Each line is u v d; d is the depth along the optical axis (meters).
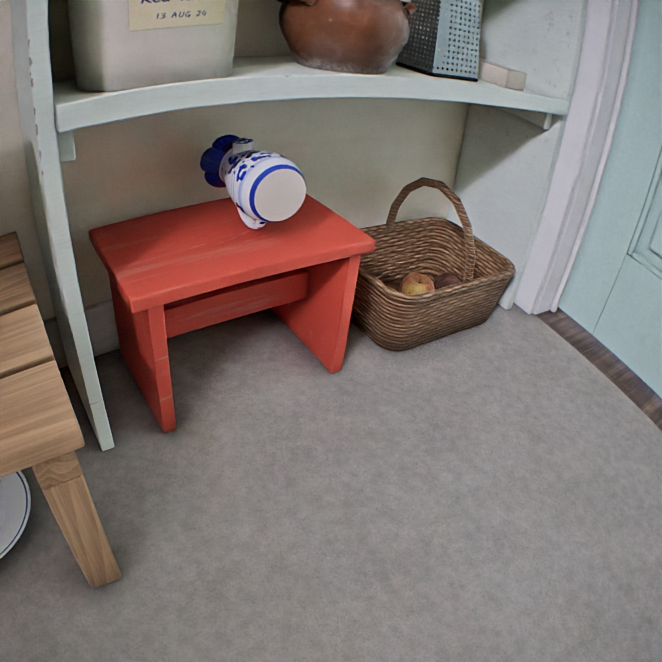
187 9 0.388
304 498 0.686
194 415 0.778
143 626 0.554
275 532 0.649
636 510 0.675
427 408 0.807
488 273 0.958
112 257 0.636
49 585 0.578
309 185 0.856
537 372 0.885
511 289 0.983
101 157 0.650
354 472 0.718
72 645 0.529
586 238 0.891
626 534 0.645
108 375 0.830
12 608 0.551
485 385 0.852
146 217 0.717
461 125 0.905
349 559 0.626
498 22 0.700
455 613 0.575
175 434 0.751
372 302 0.852
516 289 0.985
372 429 0.773
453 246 1.016
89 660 0.519
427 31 0.590
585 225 0.869
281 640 0.552
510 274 0.873
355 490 0.697
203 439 0.747
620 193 0.772
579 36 0.580
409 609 0.580
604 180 0.792
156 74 0.434
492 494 0.697
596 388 0.866
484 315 0.948
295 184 0.599
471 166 0.944
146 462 0.714
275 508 0.673
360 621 0.569
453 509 0.679
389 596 0.592
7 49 0.471
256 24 0.603
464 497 0.693
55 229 0.479
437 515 0.672
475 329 0.960
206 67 0.453
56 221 0.474
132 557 0.614
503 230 0.942
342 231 0.704
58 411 0.418
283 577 0.607
